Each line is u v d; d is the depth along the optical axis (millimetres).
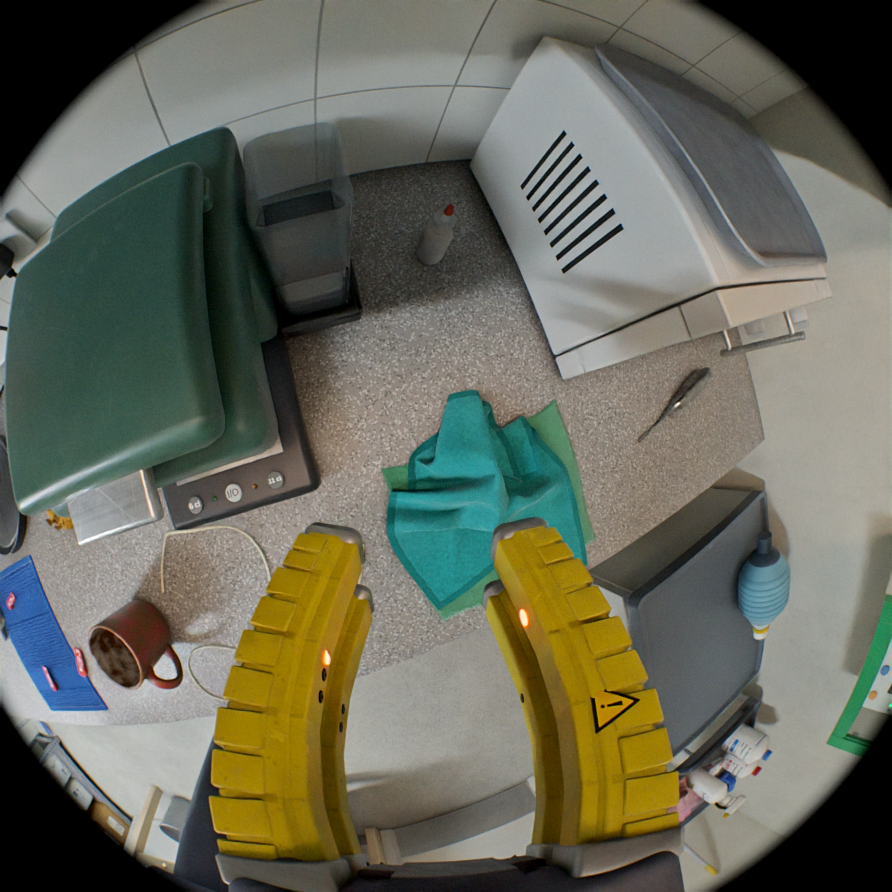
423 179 409
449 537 410
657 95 200
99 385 106
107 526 116
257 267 236
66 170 109
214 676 338
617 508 475
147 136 156
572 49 179
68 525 262
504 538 117
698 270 207
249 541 359
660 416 498
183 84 124
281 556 368
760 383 562
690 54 168
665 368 503
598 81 182
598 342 349
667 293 244
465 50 207
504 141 323
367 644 389
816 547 487
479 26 171
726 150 226
